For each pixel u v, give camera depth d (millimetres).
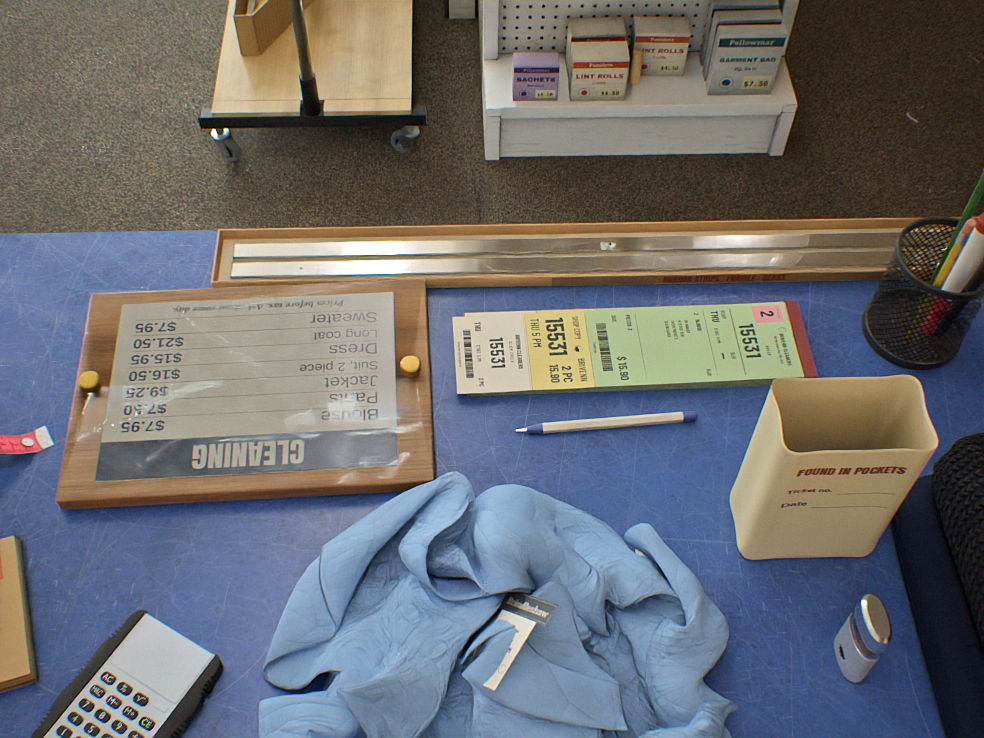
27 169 2350
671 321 951
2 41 2588
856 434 803
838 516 783
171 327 930
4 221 2265
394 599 777
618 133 2346
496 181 2346
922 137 2439
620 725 720
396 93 2313
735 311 957
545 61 2217
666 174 2364
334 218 2280
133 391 892
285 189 2326
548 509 833
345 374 905
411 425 878
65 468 852
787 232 1021
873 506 773
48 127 2424
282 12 2389
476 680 720
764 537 802
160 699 756
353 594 805
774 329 946
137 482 846
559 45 2356
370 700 722
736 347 935
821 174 2370
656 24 2264
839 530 800
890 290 901
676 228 1017
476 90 2510
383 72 2350
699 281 985
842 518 785
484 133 2379
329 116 2289
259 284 969
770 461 746
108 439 866
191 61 2555
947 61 2587
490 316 951
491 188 2335
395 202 2308
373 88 2321
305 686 759
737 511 839
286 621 784
